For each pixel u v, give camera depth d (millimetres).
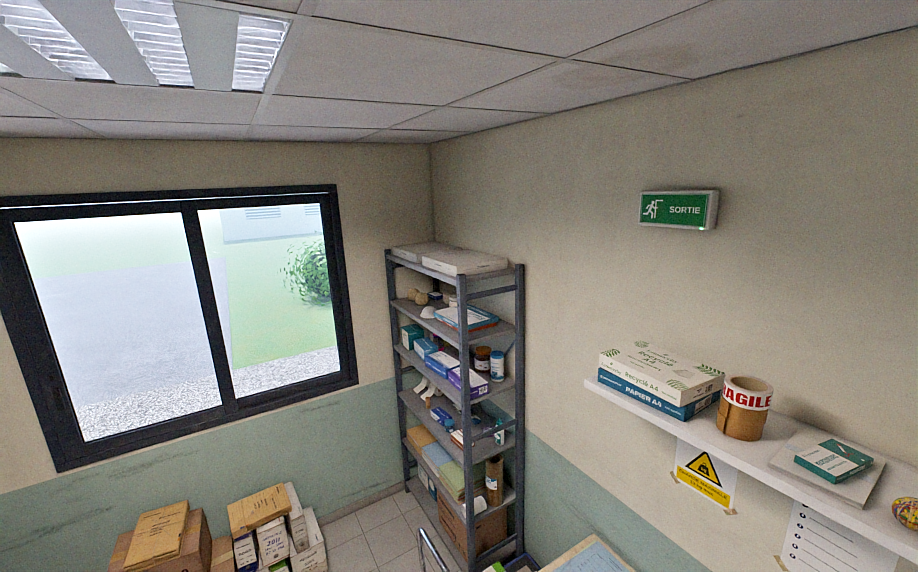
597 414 1754
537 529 2316
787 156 1025
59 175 1799
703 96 1174
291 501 2441
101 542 2166
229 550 2365
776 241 1075
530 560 2333
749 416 998
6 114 1258
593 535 1856
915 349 883
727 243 1182
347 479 2887
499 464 2257
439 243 2651
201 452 2339
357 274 2621
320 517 2834
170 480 2283
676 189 1288
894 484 861
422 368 2427
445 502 2547
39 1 549
